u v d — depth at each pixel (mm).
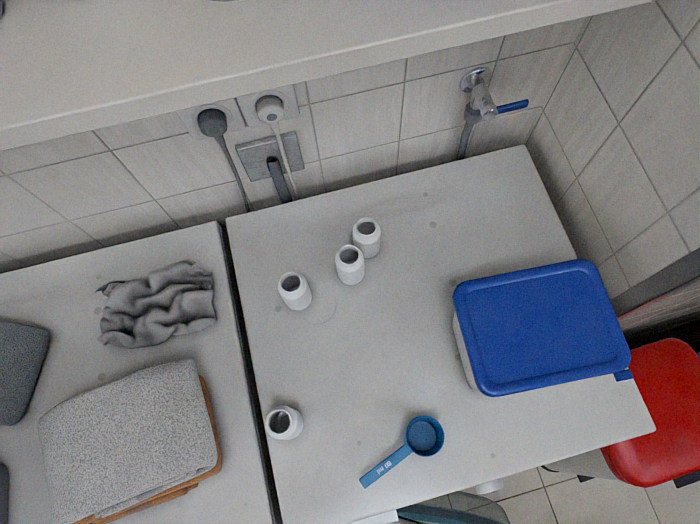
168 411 650
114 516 686
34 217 783
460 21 339
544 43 723
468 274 823
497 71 754
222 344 789
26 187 712
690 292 769
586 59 719
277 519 736
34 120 318
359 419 744
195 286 792
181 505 707
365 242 772
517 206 866
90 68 331
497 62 734
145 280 798
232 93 342
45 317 812
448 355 776
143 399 652
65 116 321
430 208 868
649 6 578
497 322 657
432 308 803
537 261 828
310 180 903
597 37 683
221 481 718
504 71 759
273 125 687
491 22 345
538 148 930
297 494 709
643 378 1040
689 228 606
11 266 903
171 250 850
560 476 1485
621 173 707
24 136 327
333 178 919
